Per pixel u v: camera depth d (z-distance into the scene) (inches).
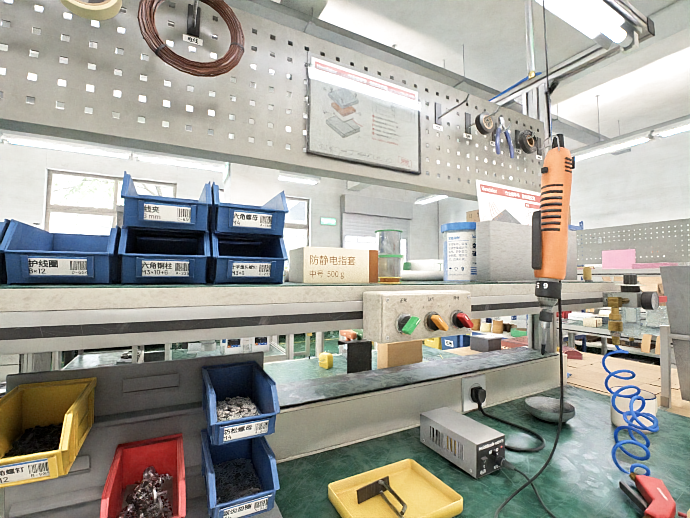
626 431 29.10
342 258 22.23
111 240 15.72
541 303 17.86
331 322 17.99
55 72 20.11
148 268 16.14
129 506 15.38
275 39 26.99
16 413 15.21
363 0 99.72
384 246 25.78
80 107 20.68
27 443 14.50
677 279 36.20
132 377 18.51
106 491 14.24
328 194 277.61
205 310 15.05
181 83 23.54
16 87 19.19
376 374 33.25
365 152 30.43
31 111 19.50
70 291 12.81
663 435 28.17
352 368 43.89
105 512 13.50
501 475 22.87
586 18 29.80
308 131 27.76
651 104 156.65
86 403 16.39
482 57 125.72
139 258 15.74
